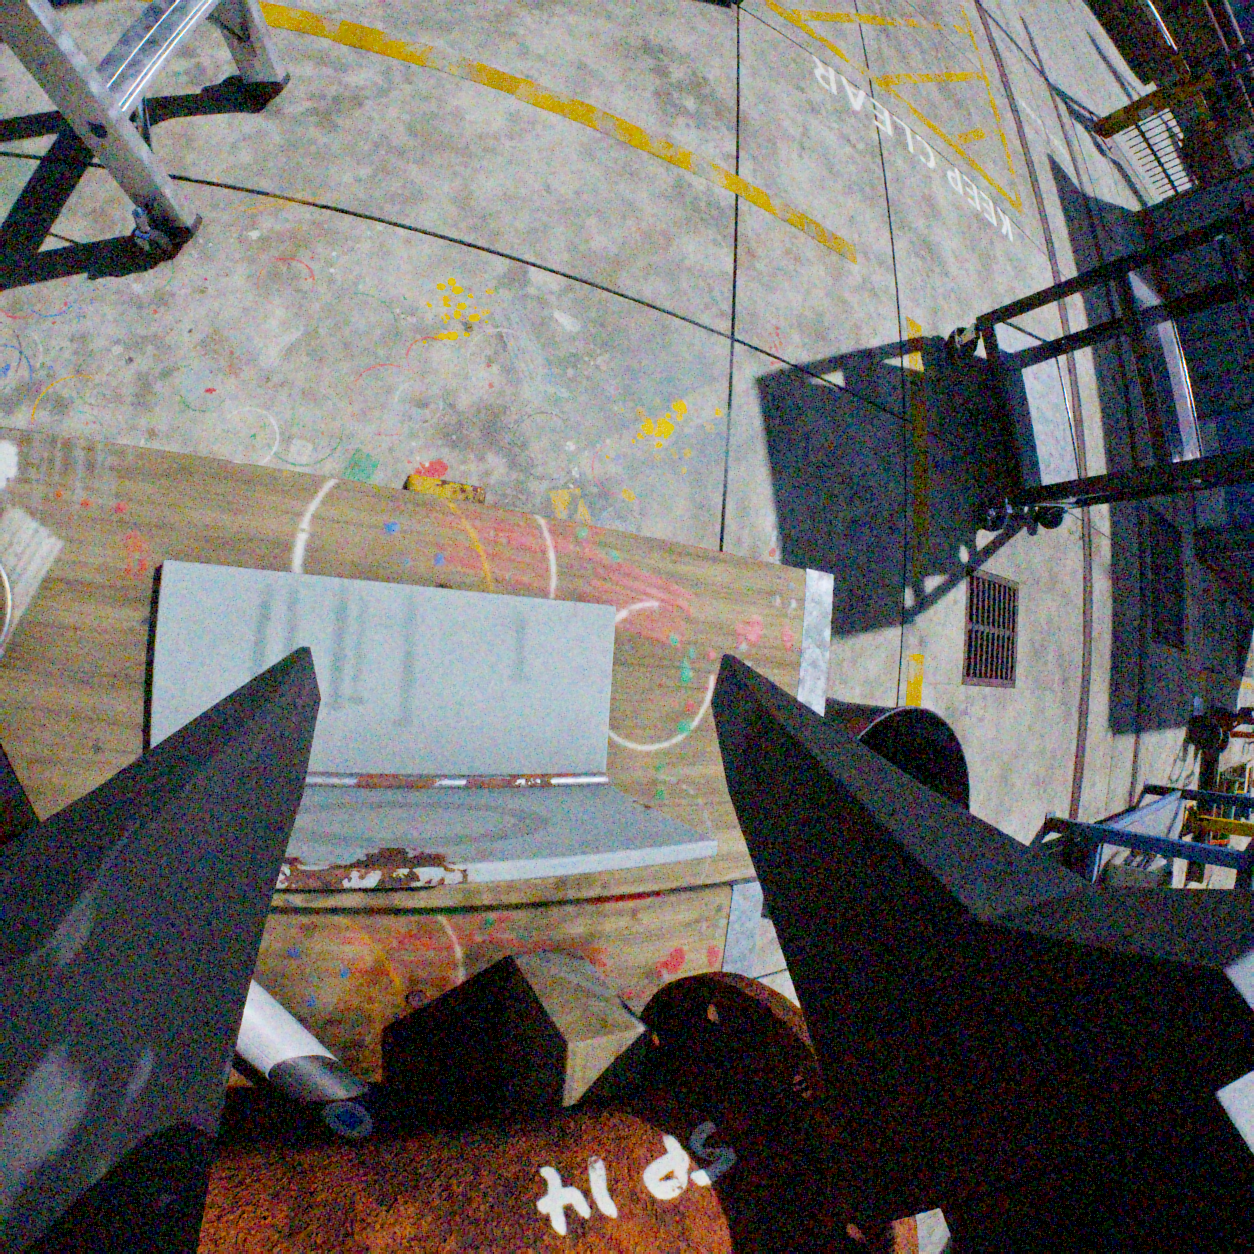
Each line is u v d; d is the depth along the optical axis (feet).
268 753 0.218
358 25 3.145
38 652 0.683
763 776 0.257
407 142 3.347
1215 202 10.581
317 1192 0.464
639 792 1.147
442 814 0.786
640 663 1.161
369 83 3.209
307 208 3.056
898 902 0.173
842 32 5.897
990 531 5.887
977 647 5.945
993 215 7.158
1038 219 8.126
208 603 0.796
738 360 4.525
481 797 0.905
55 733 0.688
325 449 3.118
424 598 0.954
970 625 5.895
